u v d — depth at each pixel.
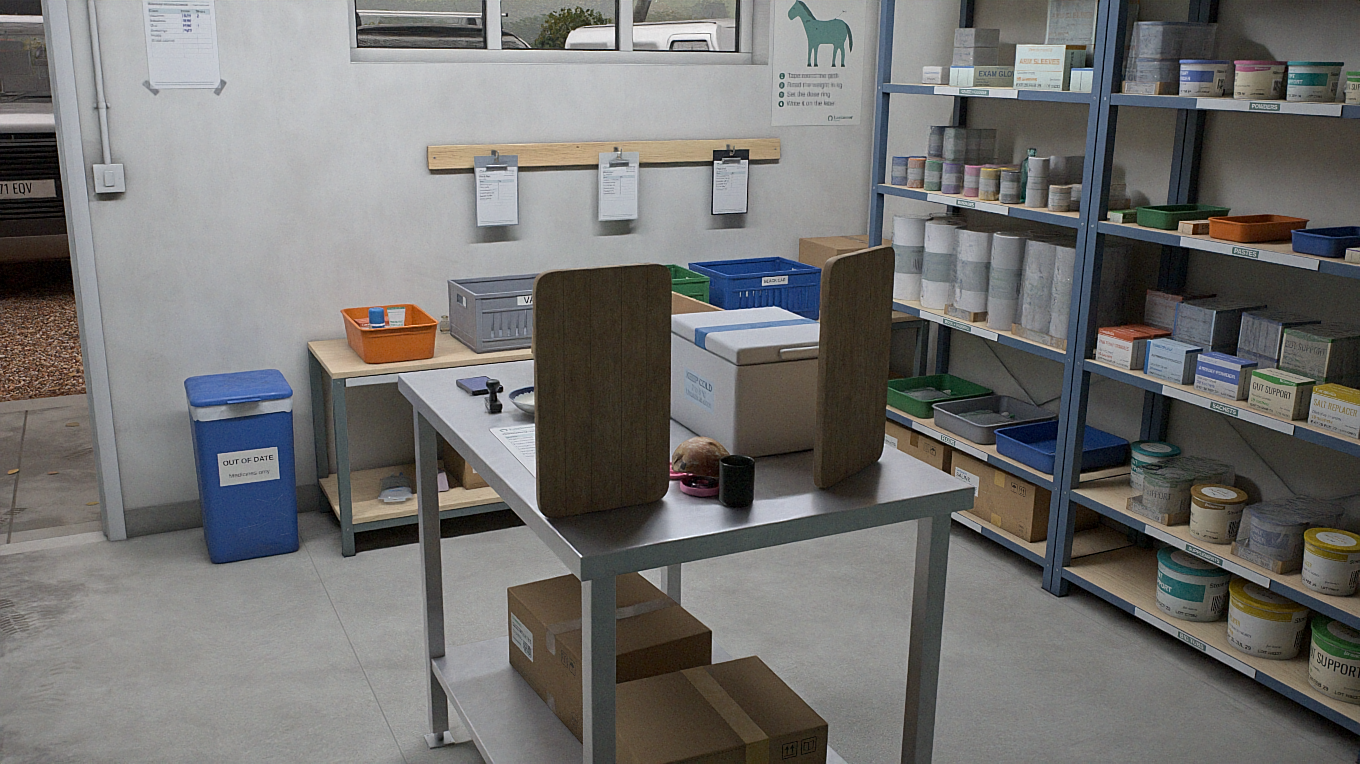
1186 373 3.188
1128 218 3.311
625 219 4.479
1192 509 3.203
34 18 9.016
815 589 3.685
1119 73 3.251
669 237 4.625
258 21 3.806
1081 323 3.442
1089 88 3.370
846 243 4.700
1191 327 3.255
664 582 3.015
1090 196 3.363
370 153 4.058
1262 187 3.290
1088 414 3.977
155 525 4.040
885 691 3.092
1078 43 3.532
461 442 2.199
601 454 1.824
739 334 2.135
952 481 1.996
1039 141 4.050
